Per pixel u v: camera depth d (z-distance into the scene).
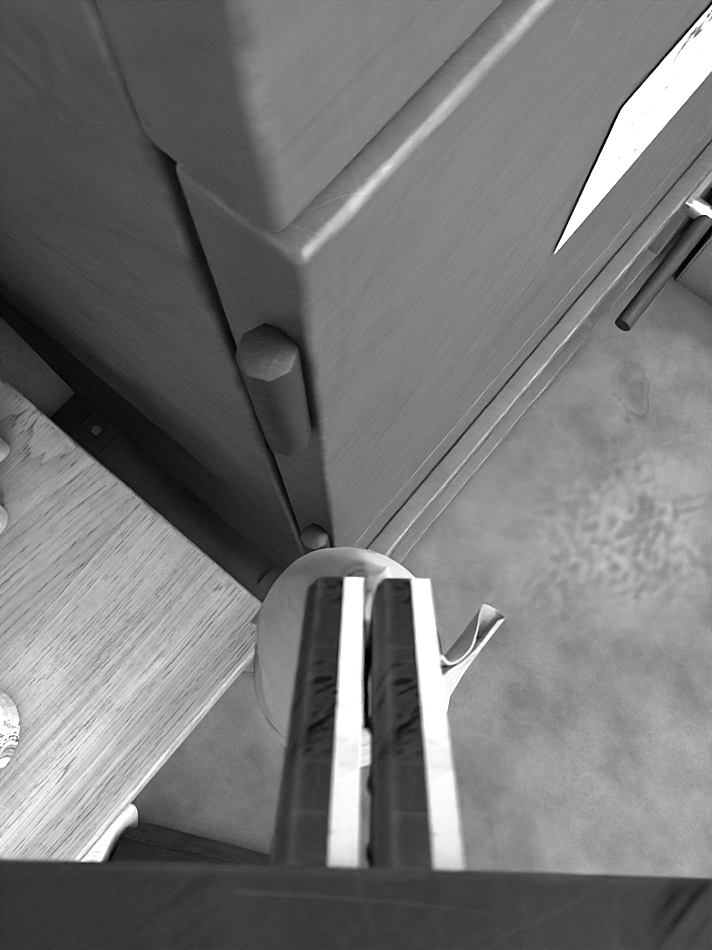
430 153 0.199
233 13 0.116
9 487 0.628
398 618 0.119
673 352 1.462
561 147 0.312
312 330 0.216
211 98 0.140
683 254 1.057
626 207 0.641
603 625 1.344
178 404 0.521
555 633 1.340
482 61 0.193
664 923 0.064
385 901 0.066
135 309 0.354
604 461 1.412
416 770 0.092
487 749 1.296
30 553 0.615
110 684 0.592
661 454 1.416
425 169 0.203
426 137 0.190
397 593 0.125
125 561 0.614
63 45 0.168
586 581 1.361
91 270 0.353
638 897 0.066
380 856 0.083
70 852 0.565
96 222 0.274
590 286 0.836
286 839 0.083
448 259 0.284
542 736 1.301
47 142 0.236
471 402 0.670
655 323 1.476
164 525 0.621
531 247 0.406
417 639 0.114
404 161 0.189
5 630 0.601
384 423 0.399
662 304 1.485
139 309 0.348
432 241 0.252
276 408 0.248
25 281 0.564
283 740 0.387
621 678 1.323
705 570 1.367
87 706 0.589
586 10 0.224
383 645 0.113
